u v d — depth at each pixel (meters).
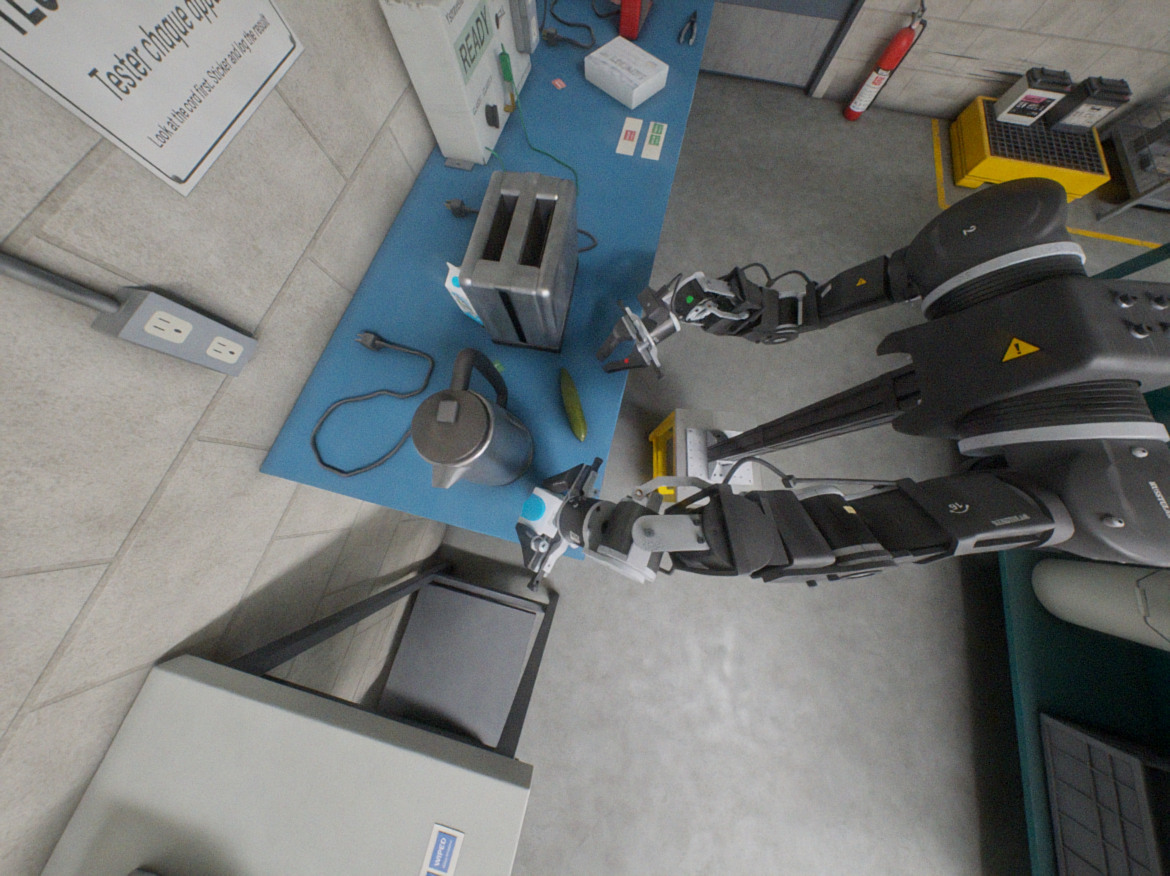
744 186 1.904
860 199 1.880
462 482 0.520
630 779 1.118
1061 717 1.027
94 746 0.413
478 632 1.087
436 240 0.659
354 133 0.555
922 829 1.084
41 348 0.307
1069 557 1.163
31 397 0.308
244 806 0.404
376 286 0.626
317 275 0.551
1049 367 0.234
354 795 0.408
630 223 0.674
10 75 0.263
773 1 1.836
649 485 0.239
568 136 0.747
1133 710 1.033
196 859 0.390
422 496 0.513
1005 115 1.806
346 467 0.526
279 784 0.411
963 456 1.448
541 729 1.157
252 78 0.407
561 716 1.168
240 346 0.433
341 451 0.534
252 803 0.405
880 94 2.042
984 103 1.872
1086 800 0.903
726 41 2.030
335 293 0.592
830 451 1.452
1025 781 0.990
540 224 0.492
